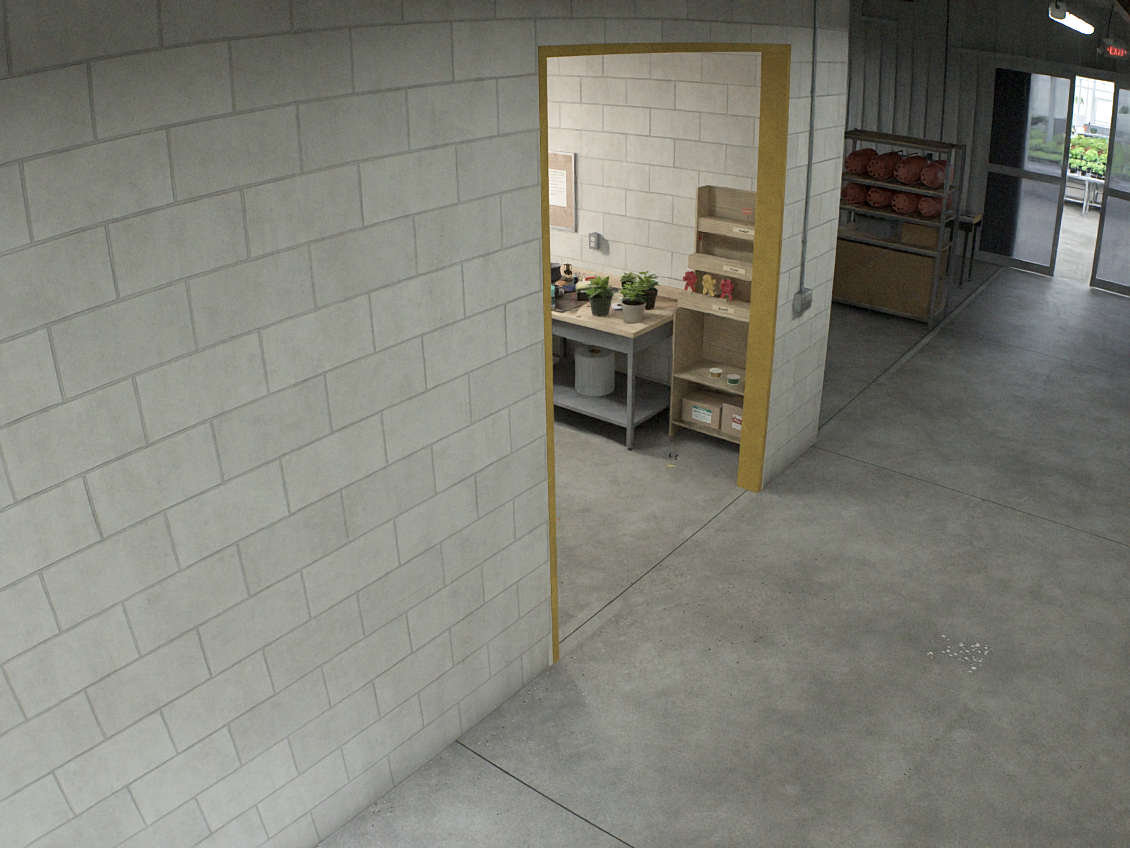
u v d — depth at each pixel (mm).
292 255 2404
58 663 2090
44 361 1886
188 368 2232
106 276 1965
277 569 2662
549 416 3575
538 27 2903
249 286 2318
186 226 2108
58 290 1868
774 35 4221
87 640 2156
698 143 5753
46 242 1808
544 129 3078
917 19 10236
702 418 6168
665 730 3717
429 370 2972
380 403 2834
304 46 2215
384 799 3356
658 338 6003
